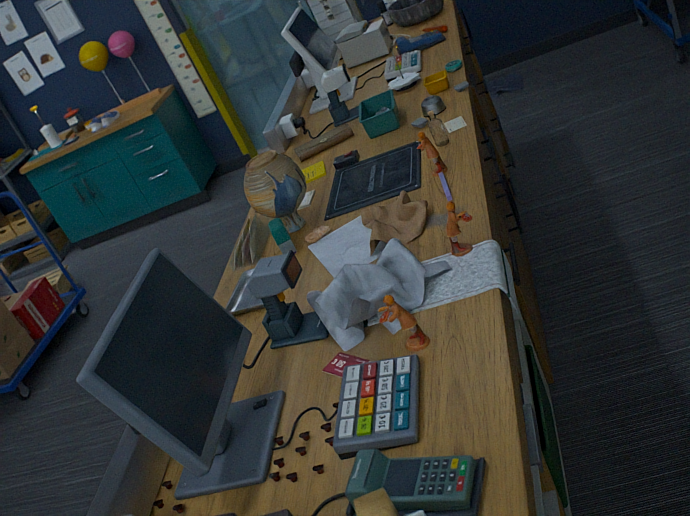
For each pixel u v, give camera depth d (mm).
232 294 1785
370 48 3015
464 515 963
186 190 5237
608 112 3793
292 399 1364
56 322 4251
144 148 5098
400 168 2001
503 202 2508
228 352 1305
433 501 977
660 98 3671
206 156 5493
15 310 4076
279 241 1836
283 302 1525
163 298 1251
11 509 3116
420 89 2488
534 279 2898
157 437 1077
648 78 3919
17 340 4001
